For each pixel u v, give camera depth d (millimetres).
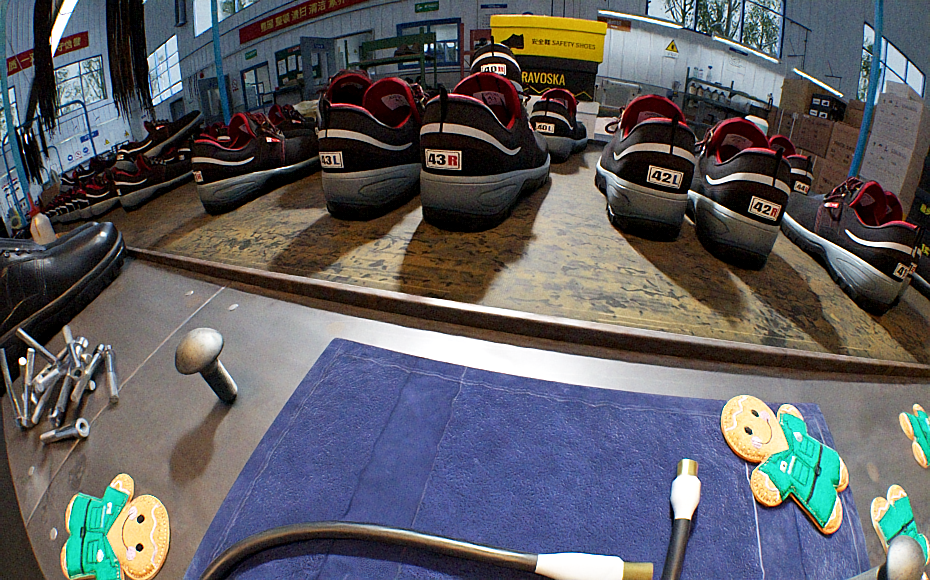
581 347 184
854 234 216
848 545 53
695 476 102
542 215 347
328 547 89
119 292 222
